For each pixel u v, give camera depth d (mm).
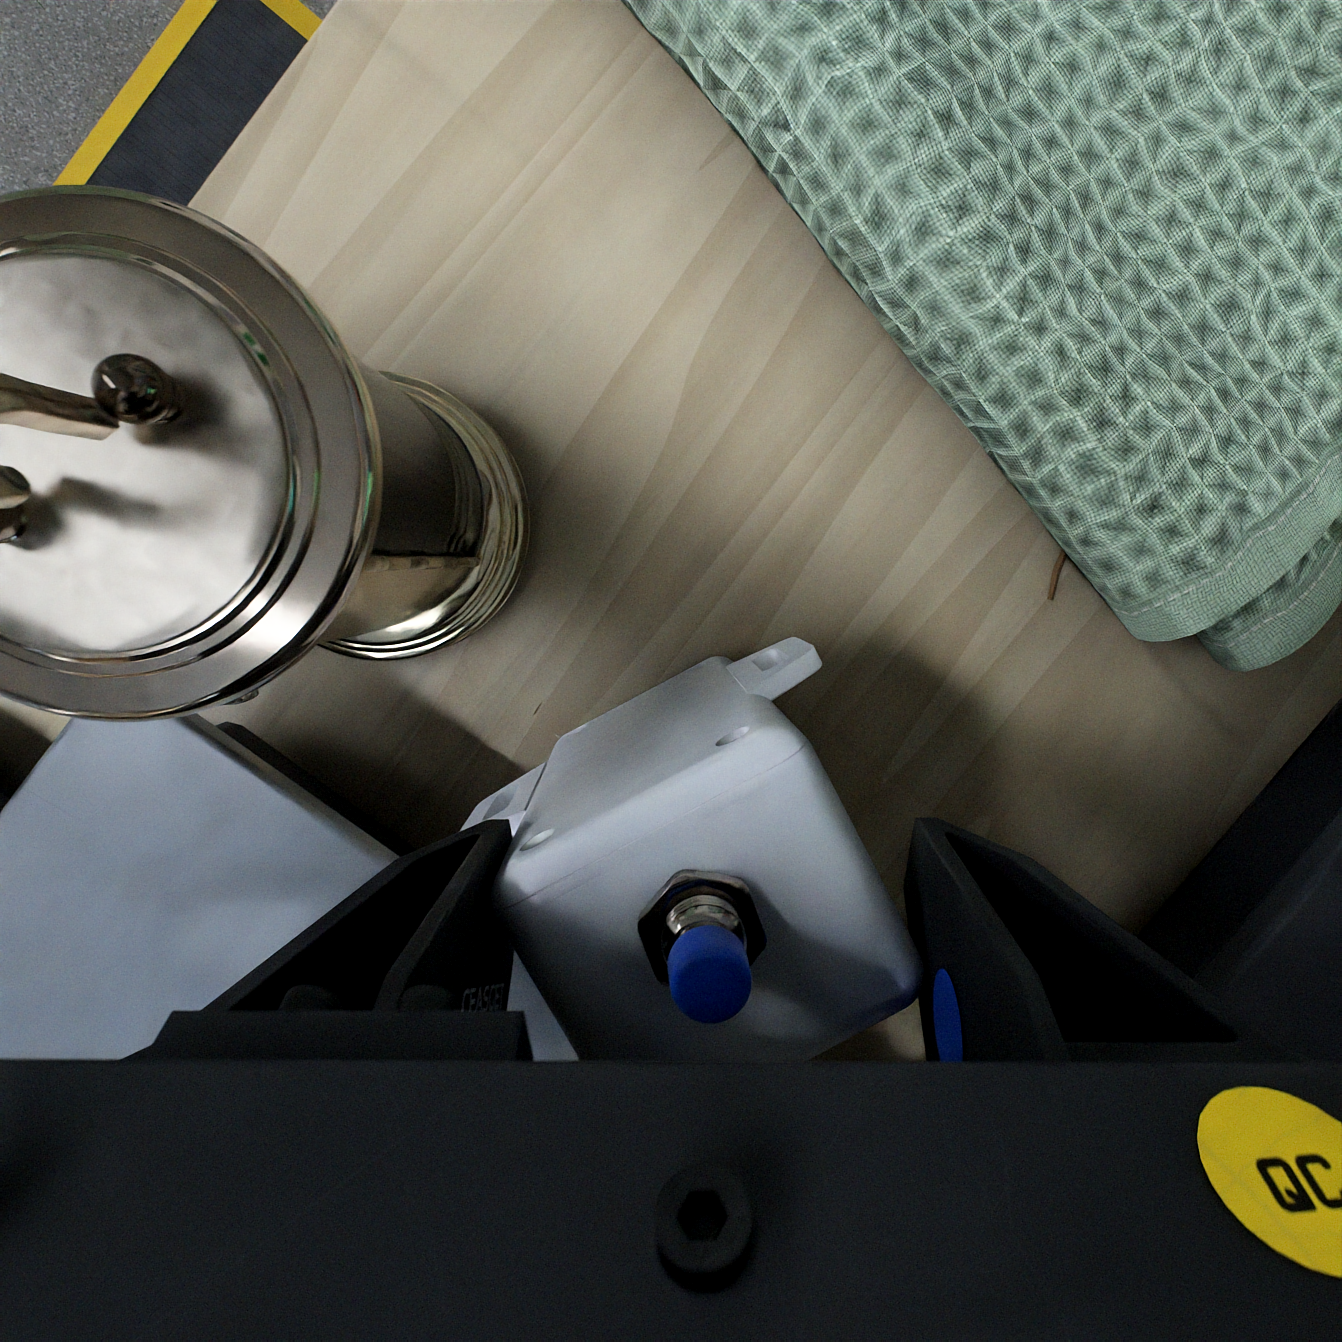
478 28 171
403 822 189
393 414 112
